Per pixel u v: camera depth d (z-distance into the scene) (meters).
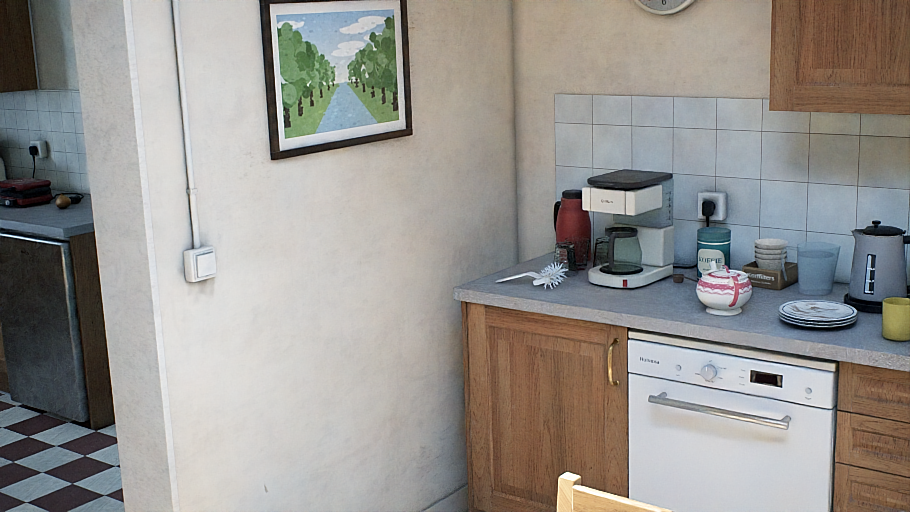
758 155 3.568
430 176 3.738
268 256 3.194
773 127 3.521
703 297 3.195
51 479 4.542
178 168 2.910
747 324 3.103
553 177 4.046
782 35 3.117
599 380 3.405
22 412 5.313
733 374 3.113
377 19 3.438
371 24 3.419
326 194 3.355
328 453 3.482
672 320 3.167
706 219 3.650
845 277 3.479
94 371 5.029
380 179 3.541
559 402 3.504
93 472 4.595
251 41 3.060
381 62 3.473
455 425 3.999
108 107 2.834
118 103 2.807
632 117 3.804
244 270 3.128
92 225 4.942
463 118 3.848
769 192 3.571
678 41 3.660
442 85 3.738
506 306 3.500
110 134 2.851
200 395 3.049
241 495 3.208
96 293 4.995
